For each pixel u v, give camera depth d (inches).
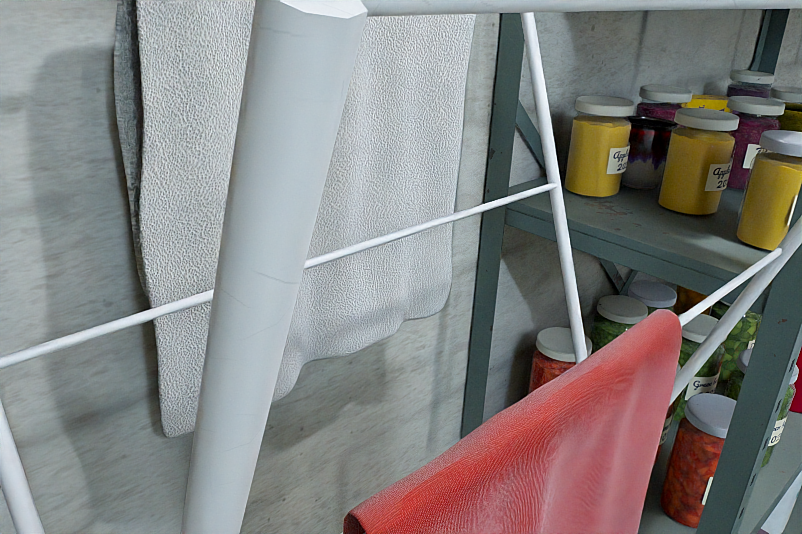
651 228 31.16
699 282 28.07
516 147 36.02
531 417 13.51
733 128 31.22
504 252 38.56
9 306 20.32
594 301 49.12
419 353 36.00
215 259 20.97
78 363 22.53
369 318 27.46
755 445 28.01
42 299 20.97
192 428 23.48
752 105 35.22
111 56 20.03
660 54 43.93
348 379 32.62
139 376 24.37
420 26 23.84
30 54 18.48
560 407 14.00
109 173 21.16
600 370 15.08
